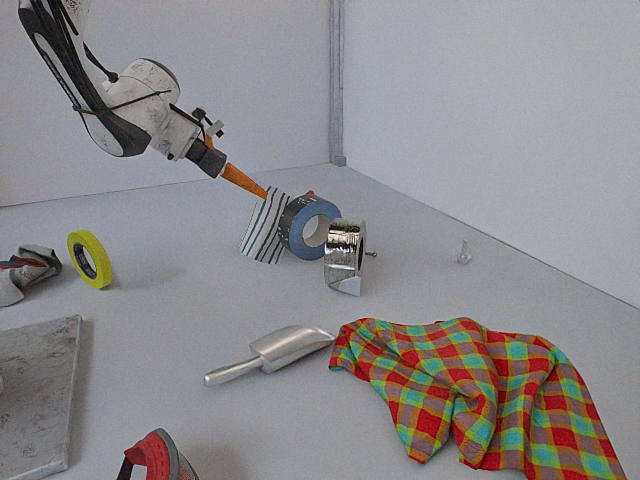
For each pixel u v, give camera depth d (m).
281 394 0.577
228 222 1.150
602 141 0.753
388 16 1.249
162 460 0.410
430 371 0.561
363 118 1.492
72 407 0.553
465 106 1.037
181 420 0.539
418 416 0.498
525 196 0.926
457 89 1.051
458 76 1.040
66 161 1.319
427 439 0.478
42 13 0.472
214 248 1.001
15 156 1.256
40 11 0.517
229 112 1.476
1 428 0.511
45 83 1.218
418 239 1.033
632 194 0.724
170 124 0.777
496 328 0.705
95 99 0.596
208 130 0.812
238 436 0.516
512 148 0.933
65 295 0.818
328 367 0.617
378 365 0.588
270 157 1.608
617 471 0.465
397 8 1.204
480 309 0.756
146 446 0.437
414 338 0.652
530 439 0.501
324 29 1.506
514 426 0.494
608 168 0.752
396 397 0.531
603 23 0.714
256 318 0.740
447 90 1.084
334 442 0.506
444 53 1.068
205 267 0.915
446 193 1.163
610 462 0.475
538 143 0.871
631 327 0.703
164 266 0.922
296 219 0.868
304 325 0.695
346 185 1.442
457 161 1.100
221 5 1.335
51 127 1.266
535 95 0.857
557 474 0.462
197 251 0.988
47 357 0.628
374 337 0.671
